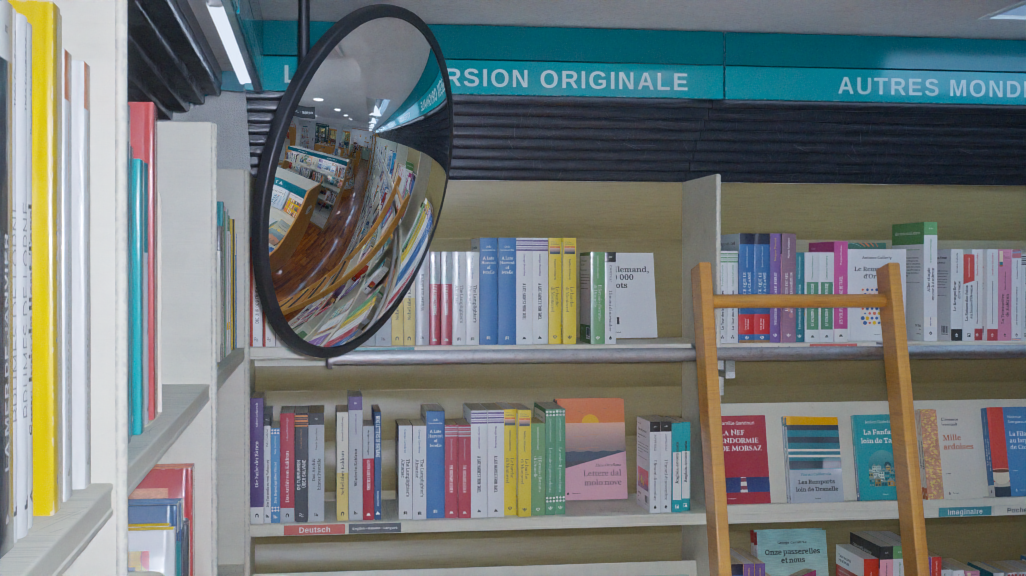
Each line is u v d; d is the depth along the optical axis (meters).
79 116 0.864
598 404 2.749
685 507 2.609
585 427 2.737
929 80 2.582
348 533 2.485
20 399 0.706
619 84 2.496
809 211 2.861
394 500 2.727
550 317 2.569
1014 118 2.722
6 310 0.668
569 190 2.787
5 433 0.665
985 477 2.763
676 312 2.821
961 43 2.591
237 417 2.451
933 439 2.740
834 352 2.523
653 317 2.741
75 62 0.864
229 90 2.449
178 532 1.487
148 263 1.252
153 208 1.254
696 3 2.275
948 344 2.652
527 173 2.747
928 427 2.744
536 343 2.569
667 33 2.509
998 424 2.763
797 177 2.828
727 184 2.835
